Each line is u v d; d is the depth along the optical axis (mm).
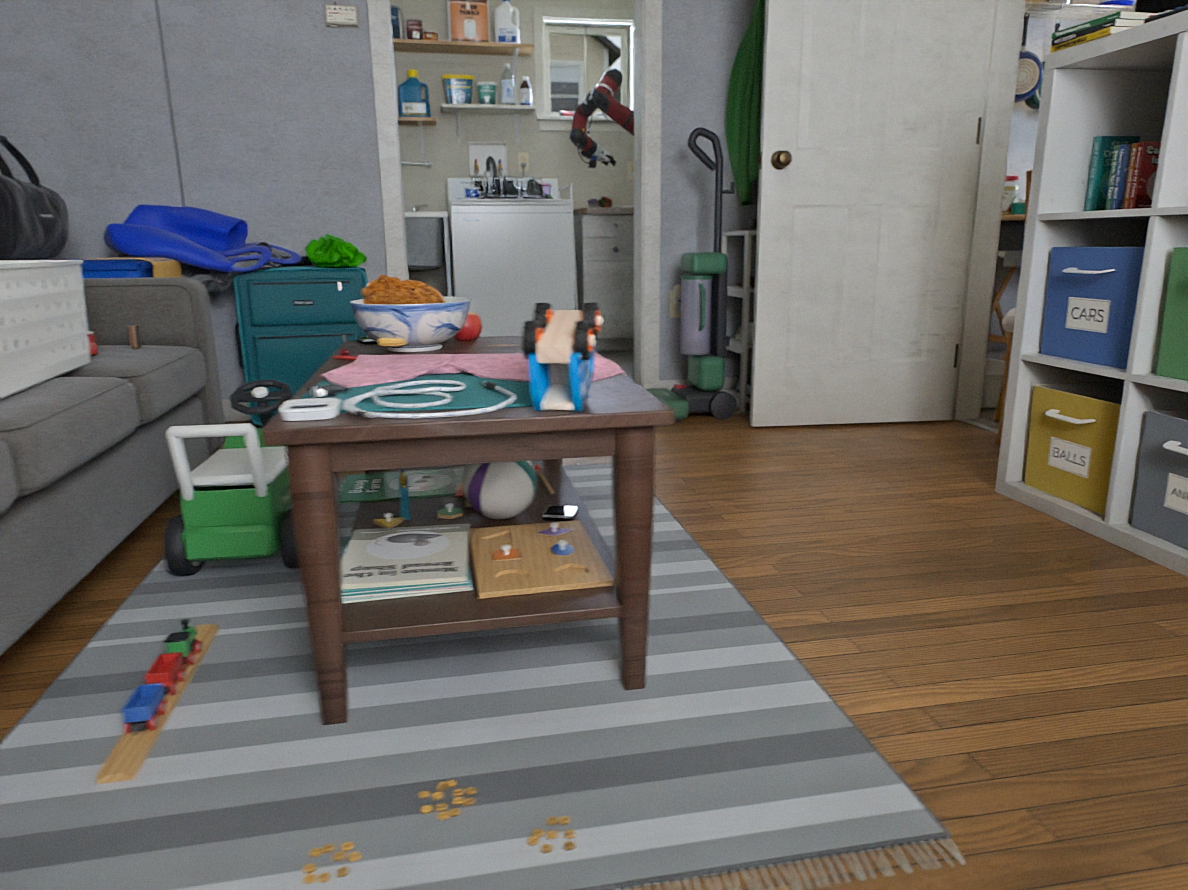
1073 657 1369
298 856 934
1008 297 5023
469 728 1174
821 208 2865
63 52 2839
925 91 2800
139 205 2950
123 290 2134
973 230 2971
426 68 5057
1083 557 1794
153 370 1811
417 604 1253
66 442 1359
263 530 1642
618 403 1187
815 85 2757
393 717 1203
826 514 2088
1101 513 1951
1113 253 1867
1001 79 2866
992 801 1023
